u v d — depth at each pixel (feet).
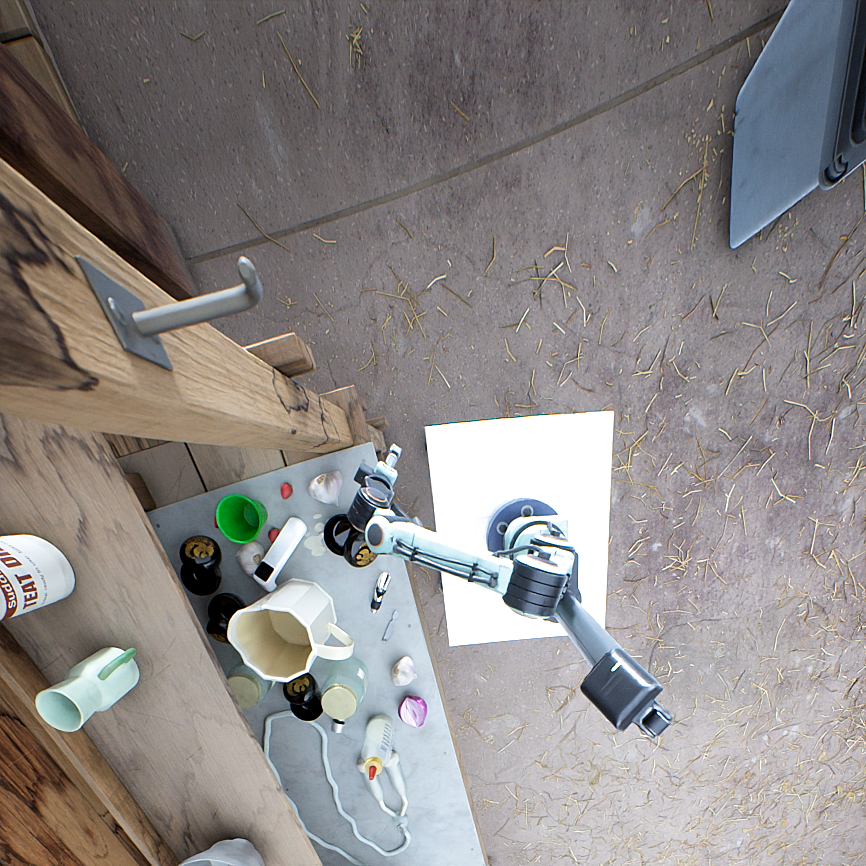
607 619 5.954
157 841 2.680
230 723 2.326
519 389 4.383
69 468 1.615
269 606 2.731
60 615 1.919
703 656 6.318
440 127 3.471
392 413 4.438
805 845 8.744
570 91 3.442
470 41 3.318
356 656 3.660
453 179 3.592
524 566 1.781
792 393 4.519
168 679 2.151
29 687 1.986
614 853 8.490
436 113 3.441
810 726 7.100
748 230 3.654
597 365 4.298
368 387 4.290
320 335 4.034
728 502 5.121
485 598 3.664
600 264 3.895
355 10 3.243
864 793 8.032
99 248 0.749
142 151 3.483
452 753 4.264
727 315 4.144
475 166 3.571
